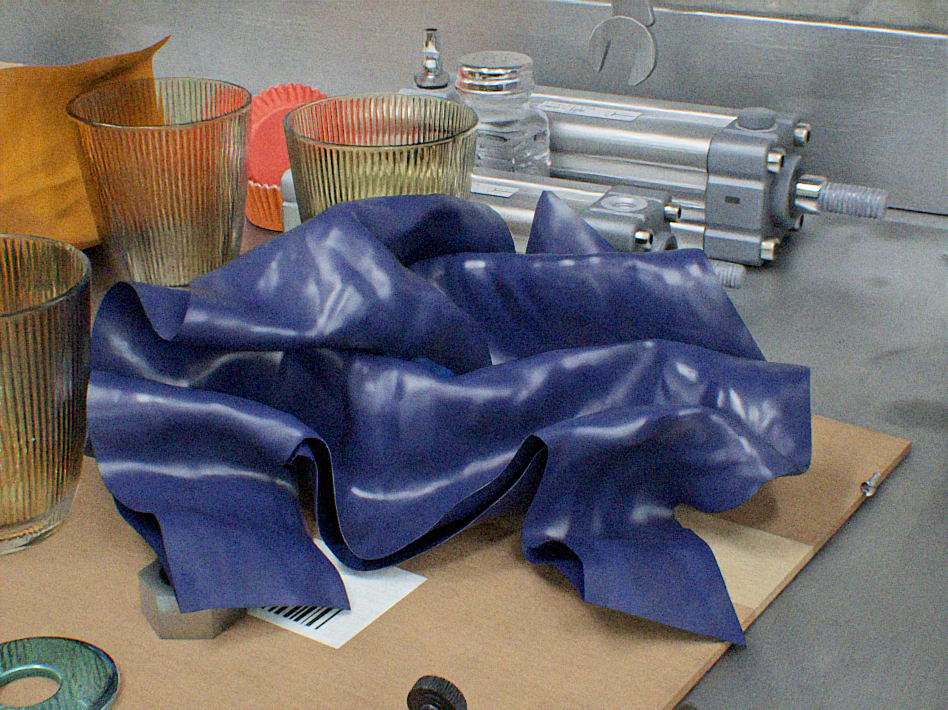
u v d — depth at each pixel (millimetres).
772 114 842
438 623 547
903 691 519
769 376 597
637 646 534
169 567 537
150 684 517
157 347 625
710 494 575
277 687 515
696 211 846
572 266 653
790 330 774
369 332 603
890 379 725
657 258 645
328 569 559
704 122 875
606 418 559
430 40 907
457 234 685
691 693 519
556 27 973
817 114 924
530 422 621
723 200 837
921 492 634
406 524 598
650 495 598
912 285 824
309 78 1060
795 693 518
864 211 834
